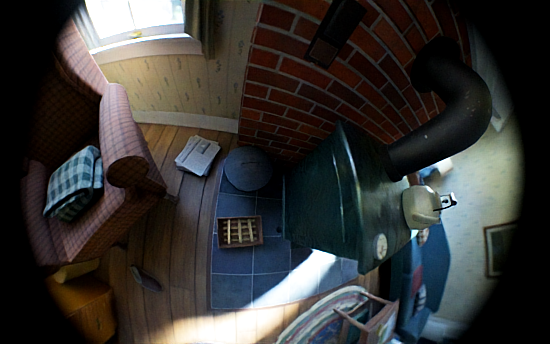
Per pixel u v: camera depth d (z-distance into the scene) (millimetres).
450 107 112
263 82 378
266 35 222
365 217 229
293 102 460
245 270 676
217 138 1001
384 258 204
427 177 983
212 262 633
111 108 210
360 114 465
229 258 680
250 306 565
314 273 790
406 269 671
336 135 382
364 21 134
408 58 166
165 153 790
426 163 219
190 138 850
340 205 320
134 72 372
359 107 428
